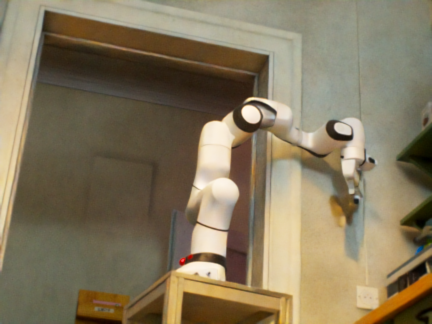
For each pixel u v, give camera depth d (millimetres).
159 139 5416
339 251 3043
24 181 5037
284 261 2947
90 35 3281
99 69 5453
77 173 5154
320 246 3032
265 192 3050
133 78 5510
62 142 5221
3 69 2978
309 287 2946
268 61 3335
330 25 3520
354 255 3053
